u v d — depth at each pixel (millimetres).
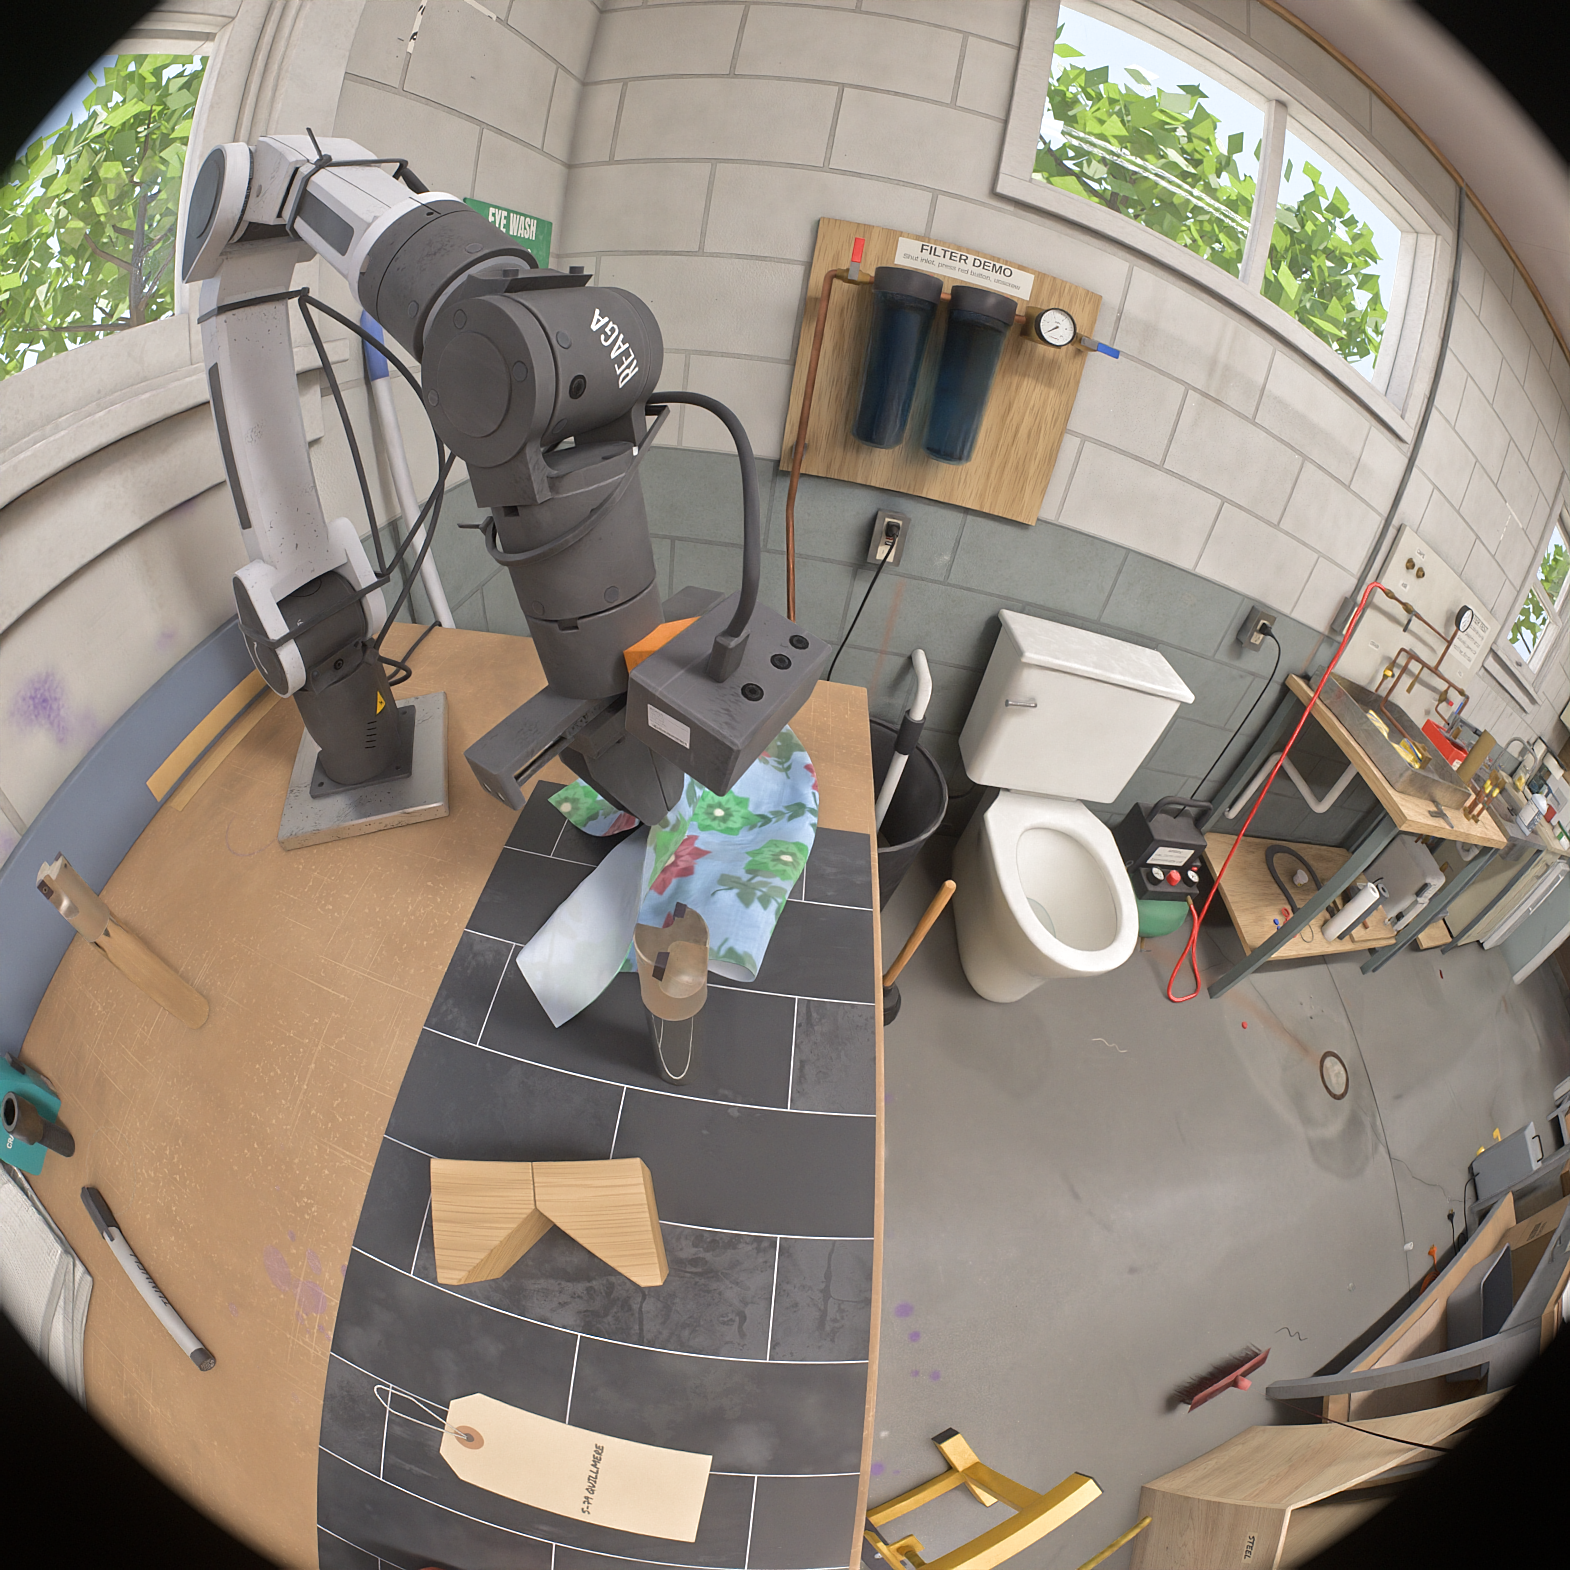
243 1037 191
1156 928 1322
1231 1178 844
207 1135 137
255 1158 144
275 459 203
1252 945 1205
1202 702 1300
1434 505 746
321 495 451
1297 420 769
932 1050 1162
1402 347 554
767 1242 193
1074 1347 576
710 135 589
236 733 362
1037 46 367
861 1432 113
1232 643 1170
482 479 156
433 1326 119
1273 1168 836
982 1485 286
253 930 243
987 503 1031
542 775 403
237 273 117
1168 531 1018
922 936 1009
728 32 420
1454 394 518
